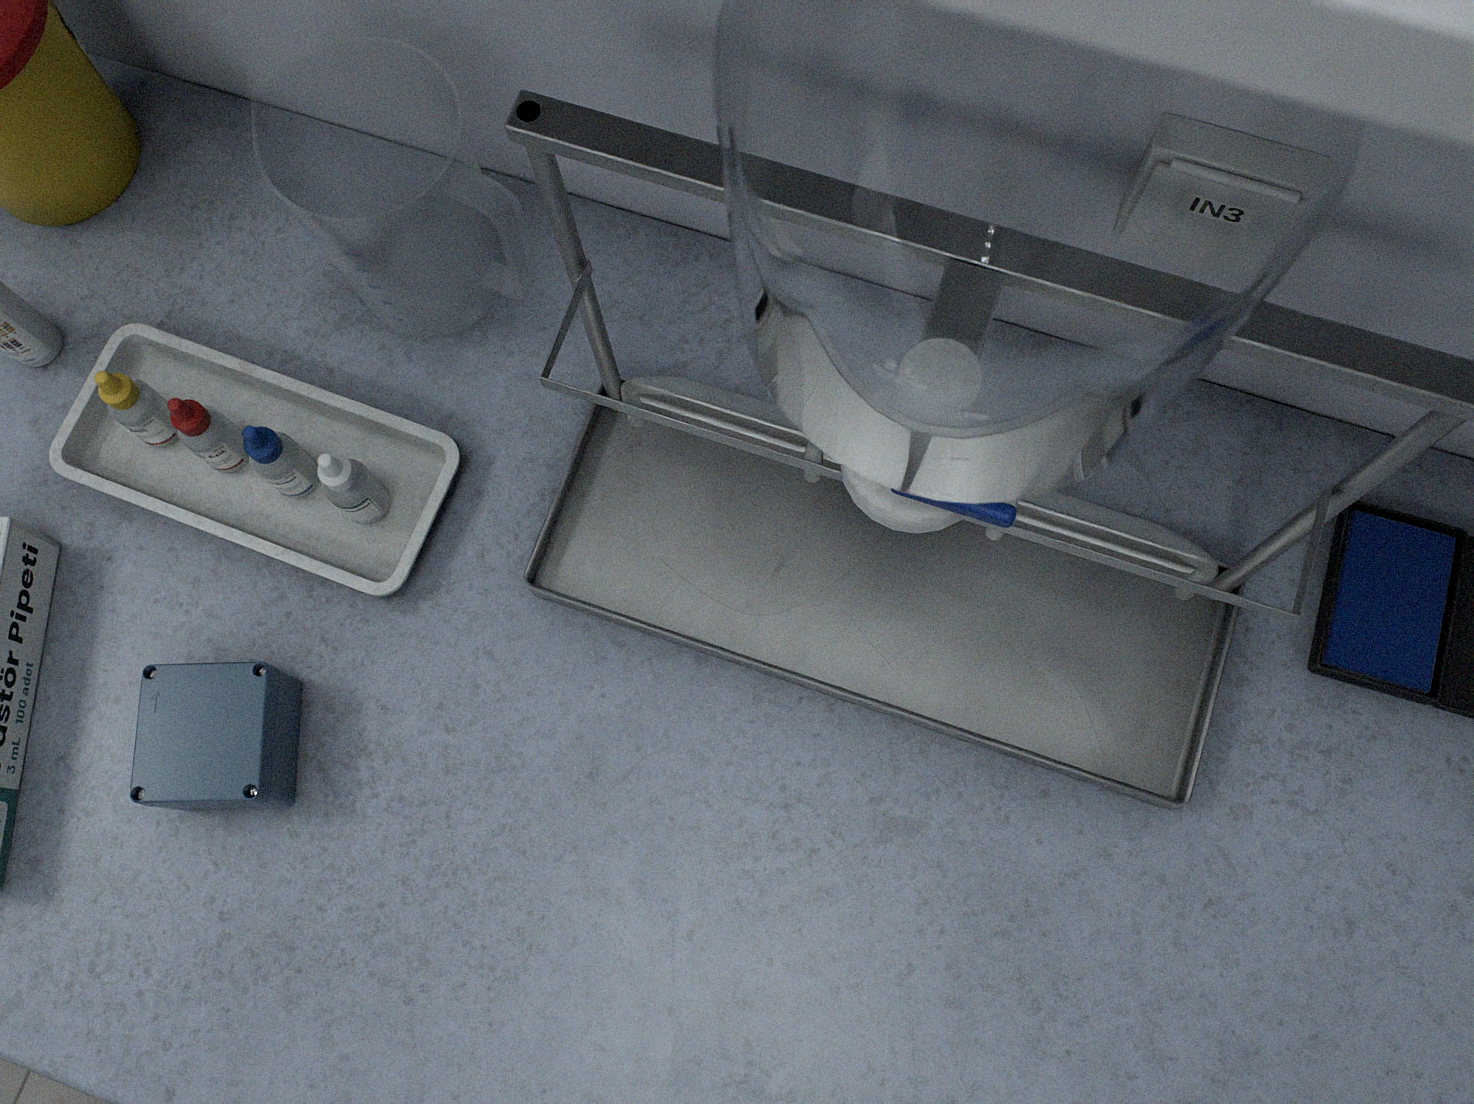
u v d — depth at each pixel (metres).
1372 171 0.616
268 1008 0.772
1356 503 0.811
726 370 0.869
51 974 0.782
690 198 0.861
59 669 0.833
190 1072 0.764
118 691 0.827
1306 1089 0.737
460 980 0.771
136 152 0.926
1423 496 0.826
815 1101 0.746
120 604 0.843
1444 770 0.781
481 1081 0.756
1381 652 0.787
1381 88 0.178
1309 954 0.756
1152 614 0.807
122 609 0.842
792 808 0.790
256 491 0.856
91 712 0.824
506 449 0.860
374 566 0.839
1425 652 0.786
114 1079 0.764
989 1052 0.749
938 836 0.782
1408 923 0.758
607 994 0.766
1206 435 0.843
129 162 0.918
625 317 0.882
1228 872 0.770
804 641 0.811
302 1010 0.771
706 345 0.874
